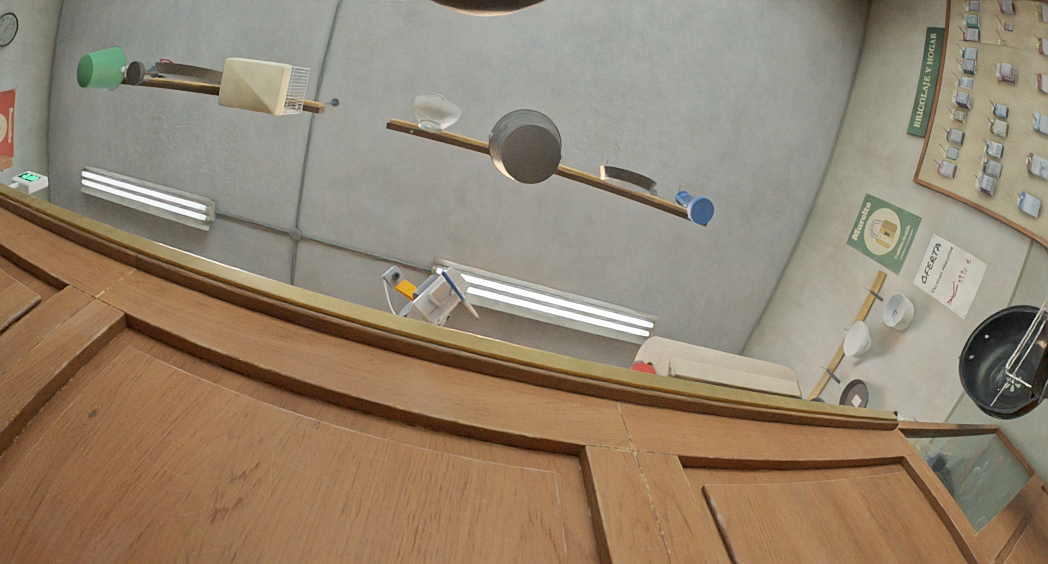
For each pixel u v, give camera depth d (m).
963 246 1.166
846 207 2.097
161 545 0.164
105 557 0.131
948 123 1.235
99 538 0.138
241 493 0.229
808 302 2.321
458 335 0.443
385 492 0.278
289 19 1.934
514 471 0.334
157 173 2.248
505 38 2.044
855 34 1.897
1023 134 0.708
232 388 0.320
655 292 2.676
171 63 1.200
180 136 2.161
